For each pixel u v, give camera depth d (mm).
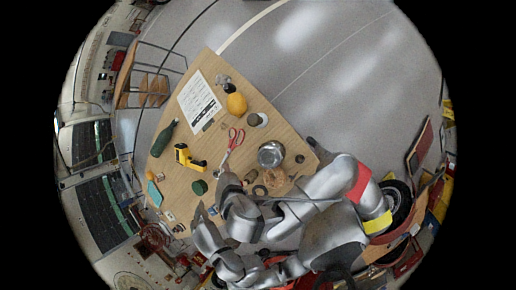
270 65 1161
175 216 863
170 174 726
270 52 1123
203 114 526
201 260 2467
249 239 139
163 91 1722
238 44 1210
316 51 956
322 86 1037
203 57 477
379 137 896
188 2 1239
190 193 681
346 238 174
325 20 771
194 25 1337
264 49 1134
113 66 2854
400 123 731
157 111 1964
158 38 1734
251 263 175
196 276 4115
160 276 2604
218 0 1078
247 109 459
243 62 1246
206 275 1997
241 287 155
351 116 991
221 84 444
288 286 892
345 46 808
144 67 2064
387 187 759
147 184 918
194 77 509
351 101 958
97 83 2450
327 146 1140
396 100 700
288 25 957
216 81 446
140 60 2172
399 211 430
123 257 1724
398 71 561
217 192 240
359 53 764
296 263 234
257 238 140
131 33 2308
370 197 139
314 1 684
